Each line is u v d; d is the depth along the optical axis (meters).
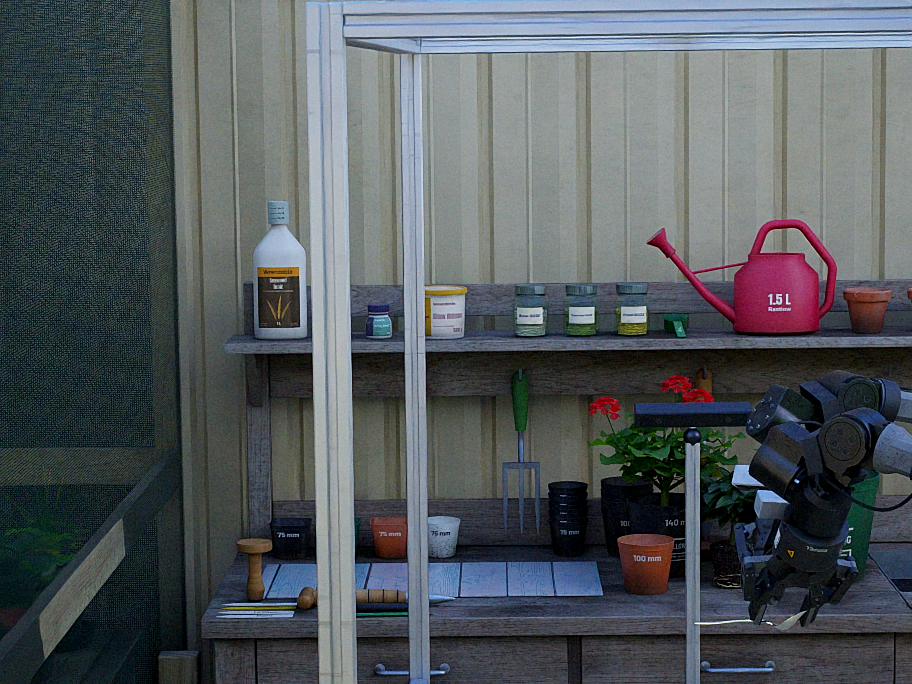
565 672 3.933
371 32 1.872
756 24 1.863
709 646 3.924
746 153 4.481
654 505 4.264
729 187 4.498
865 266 4.498
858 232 4.490
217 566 4.606
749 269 4.308
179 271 4.519
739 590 4.089
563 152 4.481
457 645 3.930
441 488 4.574
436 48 3.354
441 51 3.354
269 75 4.472
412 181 3.383
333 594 1.933
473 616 3.918
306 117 4.500
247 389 4.449
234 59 4.483
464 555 4.417
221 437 4.575
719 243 4.513
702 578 4.191
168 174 4.333
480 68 4.492
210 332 4.552
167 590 4.210
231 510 4.590
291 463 4.580
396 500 4.489
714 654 3.925
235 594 4.107
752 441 4.542
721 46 3.343
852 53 4.452
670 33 1.866
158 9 4.298
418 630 3.461
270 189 4.498
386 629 3.911
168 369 4.376
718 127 4.487
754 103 4.466
